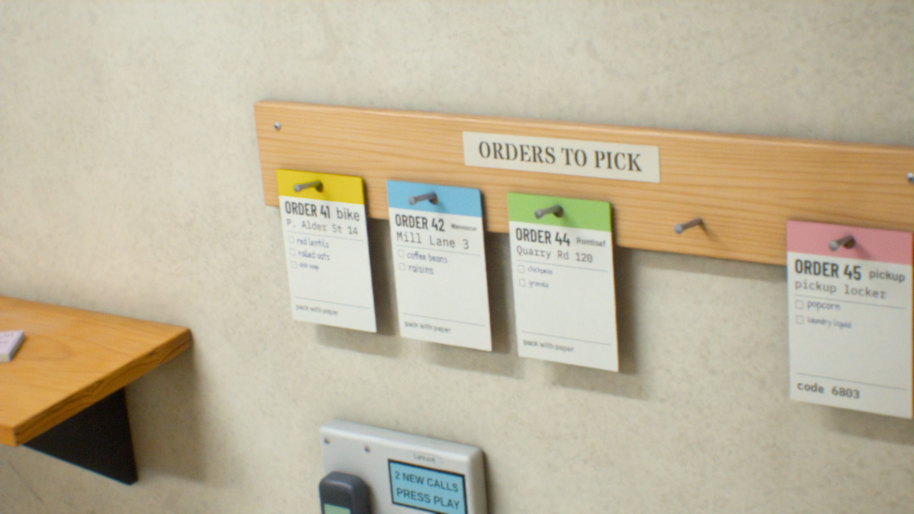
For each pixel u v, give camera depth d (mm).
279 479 1810
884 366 1352
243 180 1712
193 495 1895
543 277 1511
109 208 1833
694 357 1477
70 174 1852
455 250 1557
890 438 1395
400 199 1575
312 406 1751
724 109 1391
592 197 1466
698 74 1395
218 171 1727
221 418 1833
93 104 1800
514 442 1617
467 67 1520
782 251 1379
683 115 1413
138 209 1809
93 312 1889
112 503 1978
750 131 1384
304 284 1674
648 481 1543
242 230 1733
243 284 1755
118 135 1793
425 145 1549
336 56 1599
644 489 1548
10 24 1835
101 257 1864
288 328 1738
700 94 1399
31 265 1933
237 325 1777
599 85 1450
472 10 1499
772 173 1364
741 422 1470
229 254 1753
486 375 1612
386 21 1555
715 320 1454
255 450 1818
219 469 1858
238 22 1654
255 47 1651
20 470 2057
